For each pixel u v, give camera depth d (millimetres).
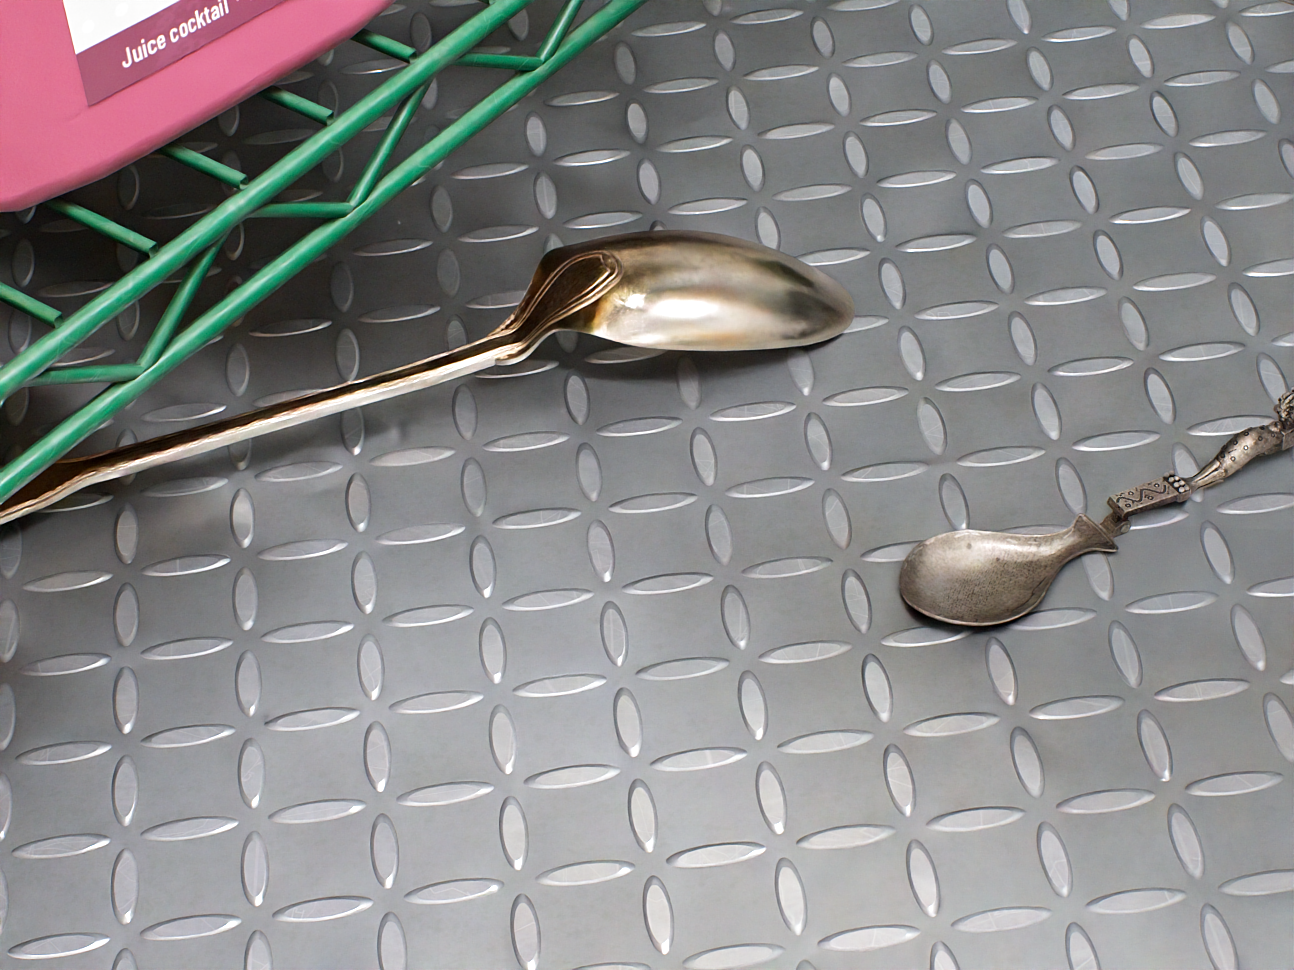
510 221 966
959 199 958
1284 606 822
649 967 750
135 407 915
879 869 767
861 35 1025
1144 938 746
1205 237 936
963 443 878
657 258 893
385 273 952
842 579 842
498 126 1003
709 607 838
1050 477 865
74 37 660
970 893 760
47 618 853
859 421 888
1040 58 1008
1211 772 782
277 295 948
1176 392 887
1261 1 1023
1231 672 807
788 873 769
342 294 946
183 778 806
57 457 675
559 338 924
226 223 690
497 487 878
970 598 831
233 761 809
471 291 943
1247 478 859
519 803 792
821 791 787
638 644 830
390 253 959
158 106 685
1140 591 830
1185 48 1007
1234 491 856
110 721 823
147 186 993
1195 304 914
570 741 806
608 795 791
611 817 786
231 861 785
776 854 773
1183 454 868
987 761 791
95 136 677
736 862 772
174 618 850
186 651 840
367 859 782
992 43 1016
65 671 838
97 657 841
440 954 758
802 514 861
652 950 754
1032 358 902
